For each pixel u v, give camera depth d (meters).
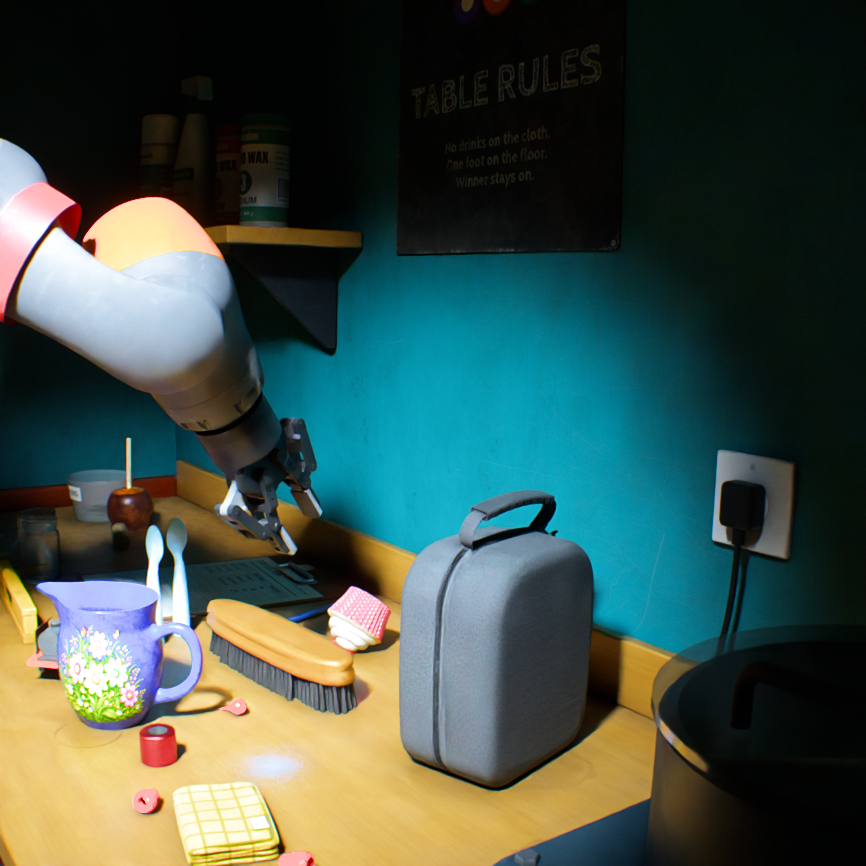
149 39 1.844
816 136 0.793
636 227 0.964
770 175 0.834
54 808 0.739
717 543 0.906
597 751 0.885
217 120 1.748
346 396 1.426
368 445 1.385
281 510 1.567
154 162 1.642
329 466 1.477
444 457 1.243
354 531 1.402
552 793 0.805
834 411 0.798
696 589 0.928
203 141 1.541
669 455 0.948
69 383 1.841
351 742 0.893
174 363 0.803
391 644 1.155
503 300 1.134
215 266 0.837
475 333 1.179
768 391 0.851
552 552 0.832
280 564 1.466
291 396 1.562
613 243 0.984
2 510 1.783
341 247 1.356
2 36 1.678
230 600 1.124
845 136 0.771
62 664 0.873
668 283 0.936
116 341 0.776
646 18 0.932
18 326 1.770
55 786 0.774
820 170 0.793
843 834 0.371
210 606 1.103
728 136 0.866
